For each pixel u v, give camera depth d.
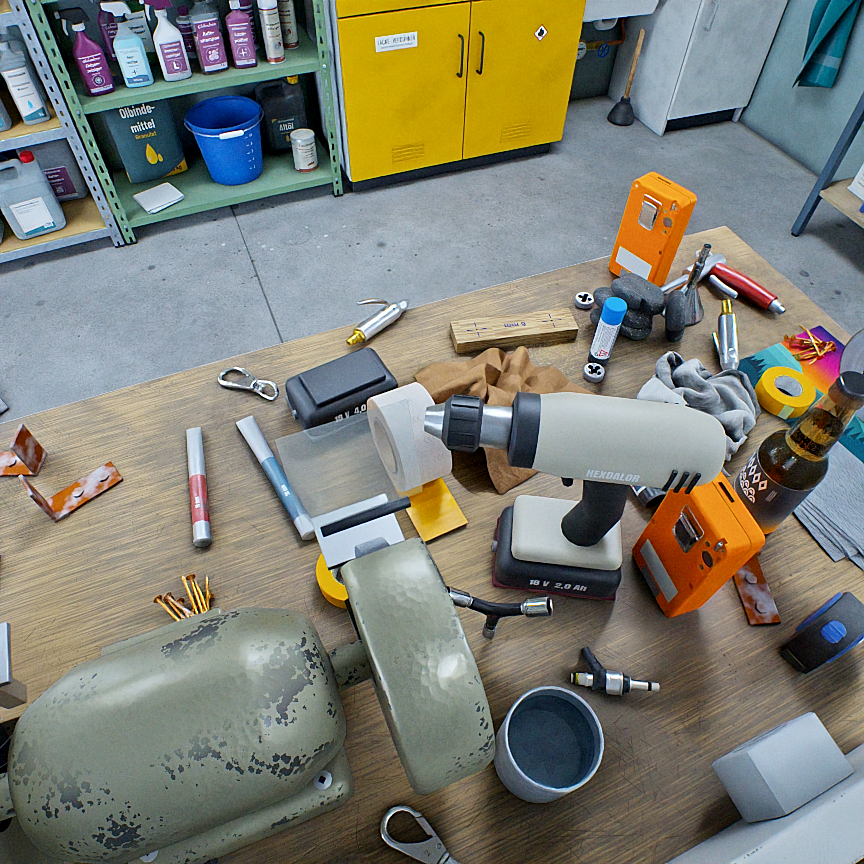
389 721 0.389
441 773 0.347
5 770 0.404
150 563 0.597
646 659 0.546
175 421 0.704
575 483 0.659
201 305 2.149
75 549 0.604
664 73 2.773
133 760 0.322
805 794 0.393
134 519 0.626
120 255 2.321
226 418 0.707
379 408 0.588
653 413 0.413
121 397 0.725
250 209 2.508
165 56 1.961
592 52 2.975
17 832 0.363
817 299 2.217
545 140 2.687
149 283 2.221
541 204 2.551
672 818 0.469
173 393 0.729
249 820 0.425
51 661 0.537
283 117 2.479
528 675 0.537
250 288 2.206
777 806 0.394
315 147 2.451
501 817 0.470
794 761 0.406
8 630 0.431
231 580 0.588
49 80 1.834
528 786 0.423
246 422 0.691
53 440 0.685
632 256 0.829
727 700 0.524
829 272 2.317
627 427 0.408
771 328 0.811
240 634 0.366
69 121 1.946
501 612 0.507
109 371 1.956
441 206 2.531
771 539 0.620
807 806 0.381
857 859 0.345
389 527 0.485
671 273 0.878
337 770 0.447
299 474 0.662
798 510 0.636
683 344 0.790
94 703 0.336
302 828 0.464
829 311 2.178
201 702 0.337
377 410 0.600
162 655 0.360
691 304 0.799
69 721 0.329
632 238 0.813
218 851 0.421
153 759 0.323
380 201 2.549
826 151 2.673
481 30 2.202
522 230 2.437
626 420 0.410
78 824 0.312
